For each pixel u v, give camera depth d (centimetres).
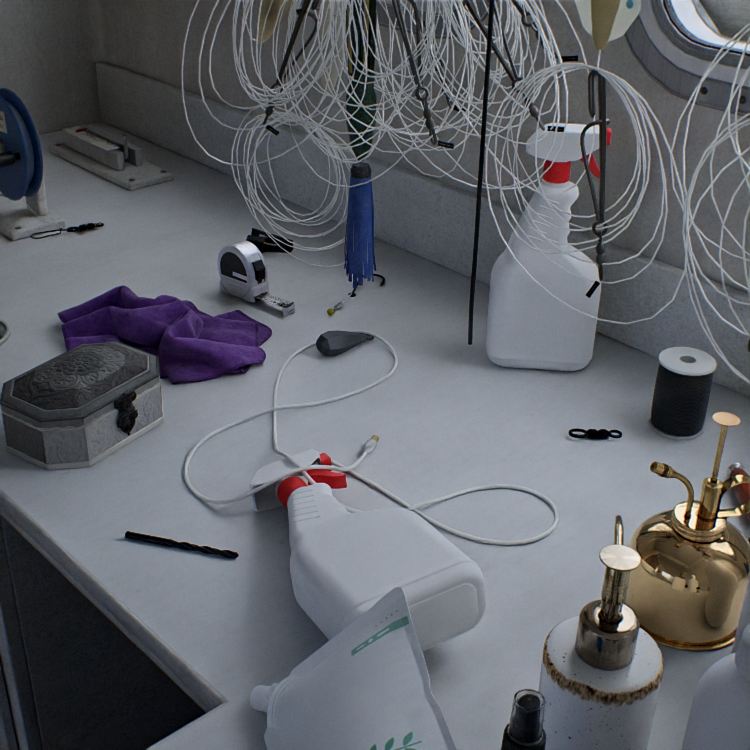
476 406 113.4
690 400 106.4
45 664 123.2
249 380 117.1
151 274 140.4
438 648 82.4
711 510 81.6
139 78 183.9
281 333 126.8
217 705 77.9
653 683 63.0
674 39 109.8
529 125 127.8
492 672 80.3
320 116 154.9
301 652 81.8
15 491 98.7
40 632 121.0
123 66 189.2
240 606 86.0
